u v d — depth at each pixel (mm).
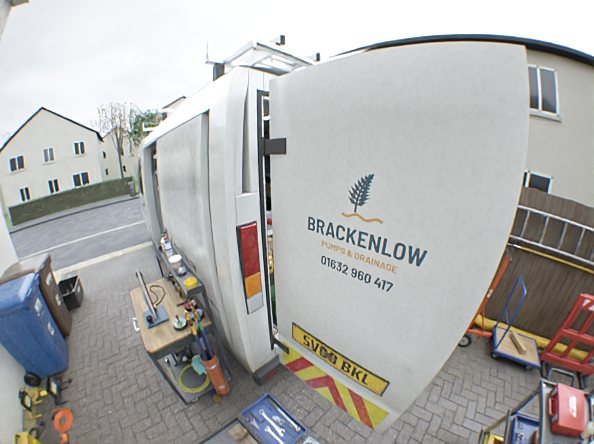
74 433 650
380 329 625
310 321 877
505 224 308
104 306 2224
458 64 281
